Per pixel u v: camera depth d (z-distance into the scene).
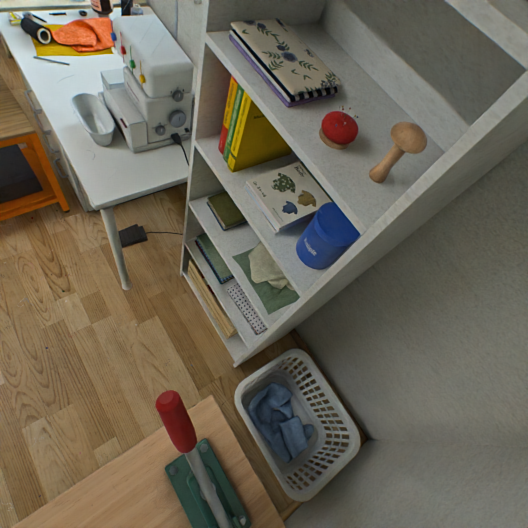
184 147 1.157
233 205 1.145
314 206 0.857
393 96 0.729
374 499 1.053
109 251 1.687
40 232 1.640
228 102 0.781
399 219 0.500
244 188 0.872
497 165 0.651
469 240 0.757
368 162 0.604
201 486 0.434
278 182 0.864
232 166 0.874
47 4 1.325
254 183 0.841
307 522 1.177
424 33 0.630
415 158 0.648
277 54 0.633
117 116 1.045
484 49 0.565
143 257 1.720
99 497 0.616
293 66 0.628
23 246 1.587
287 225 0.825
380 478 1.146
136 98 0.985
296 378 1.547
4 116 1.253
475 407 0.938
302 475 1.328
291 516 1.292
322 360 1.578
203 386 1.503
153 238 1.785
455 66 0.610
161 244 1.781
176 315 1.623
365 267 0.924
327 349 1.496
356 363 1.348
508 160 0.632
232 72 0.647
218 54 0.661
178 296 1.671
